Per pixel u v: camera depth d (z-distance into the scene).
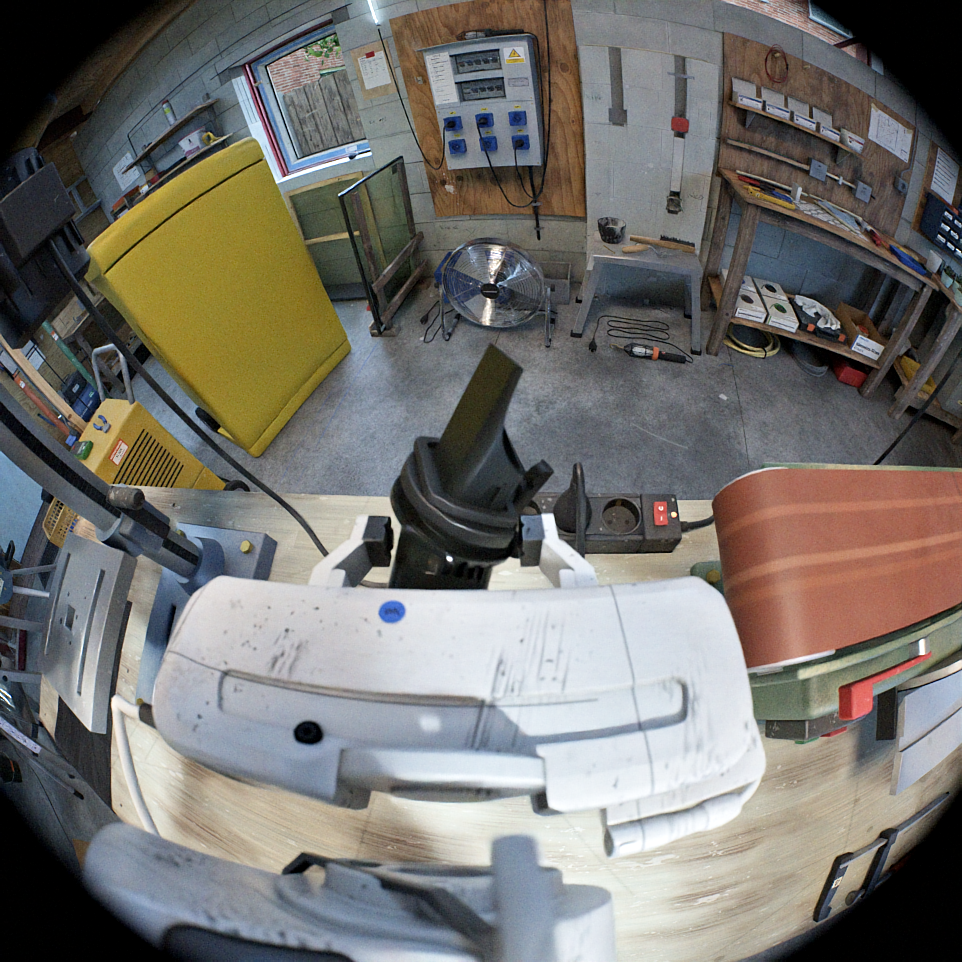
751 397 1.502
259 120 1.446
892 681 0.148
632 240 1.473
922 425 1.224
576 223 1.758
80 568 0.240
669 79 0.858
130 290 0.859
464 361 1.839
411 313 2.135
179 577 0.391
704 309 1.839
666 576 0.384
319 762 0.074
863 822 0.138
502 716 0.093
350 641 0.108
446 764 0.069
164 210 0.825
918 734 0.119
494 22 0.840
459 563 0.153
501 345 1.866
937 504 0.128
